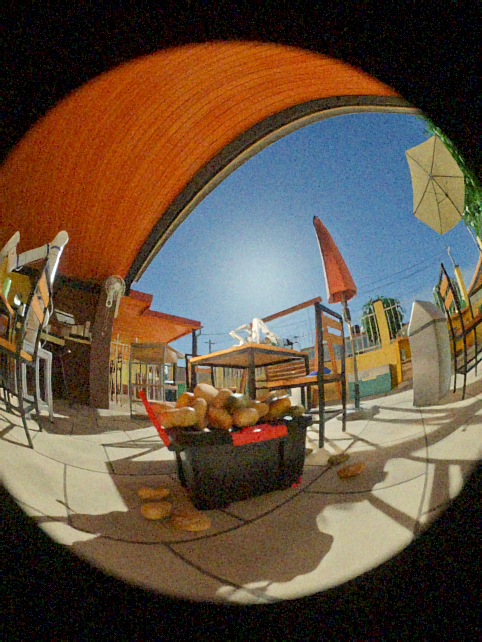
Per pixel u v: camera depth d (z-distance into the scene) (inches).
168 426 19.17
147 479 20.92
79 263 98.86
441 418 13.83
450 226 34.72
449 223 33.86
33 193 23.70
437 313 32.09
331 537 4.30
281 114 29.60
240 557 4.14
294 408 23.31
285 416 27.26
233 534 8.80
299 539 6.02
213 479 16.06
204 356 68.25
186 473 16.67
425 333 35.08
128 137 33.01
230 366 85.83
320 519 8.86
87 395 95.74
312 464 26.91
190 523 9.39
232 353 58.11
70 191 44.84
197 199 78.67
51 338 93.79
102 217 70.50
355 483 14.21
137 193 63.71
